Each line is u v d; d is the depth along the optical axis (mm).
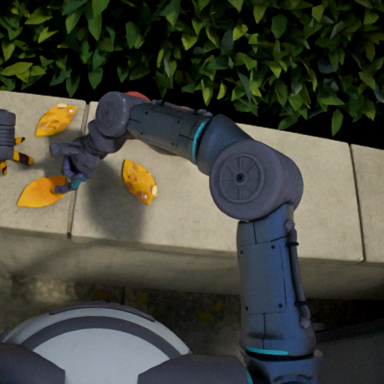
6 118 515
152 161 773
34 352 375
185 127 506
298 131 1485
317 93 1107
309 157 858
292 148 856
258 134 849
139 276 1092
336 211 824
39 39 867
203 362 405
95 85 1042
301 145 864
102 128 575
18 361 357
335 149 882
